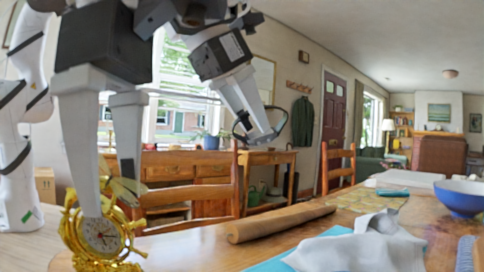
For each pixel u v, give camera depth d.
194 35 0.285
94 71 0.118
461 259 0.258
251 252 0.430
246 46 0.298
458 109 4.754
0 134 0.393
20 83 0.427
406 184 1.077
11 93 0.397
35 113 0.489
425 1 1.788
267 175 3.097
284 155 2.772
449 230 0.454
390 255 0.331
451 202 0.521
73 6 0.151
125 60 0.143
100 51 0.123
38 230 0.460
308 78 3.594
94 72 0.118
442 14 1.885
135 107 0.188
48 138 1.473
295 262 0.379
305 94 3.554
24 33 0.414
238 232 0.452
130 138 0.188
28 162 0.467
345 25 2.899
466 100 4.845
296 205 0.759
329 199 0.846
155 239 0.441
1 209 0.401
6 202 0.398
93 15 0.124
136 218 0.664
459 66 3.177
